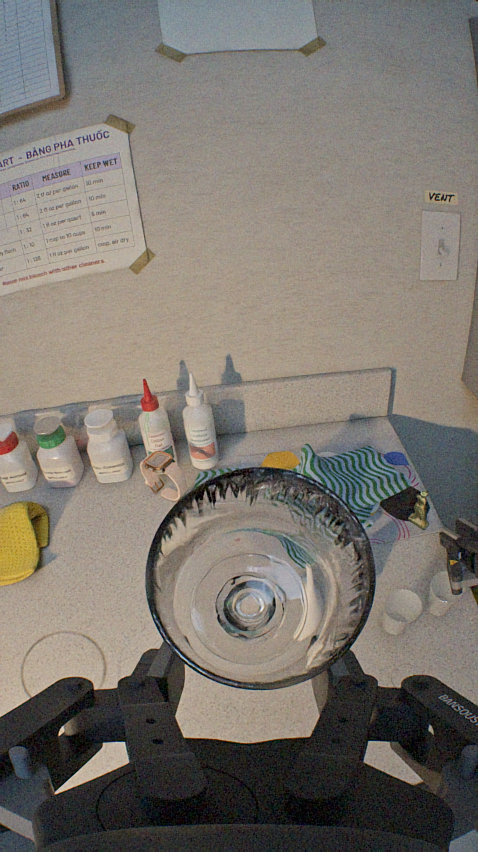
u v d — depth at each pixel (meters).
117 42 0.392
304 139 0.497
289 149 0.506
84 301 0.626
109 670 0.455
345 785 0.061
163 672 0.130
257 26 0.386
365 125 0.480
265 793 0.069
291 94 0.455
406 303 0.652
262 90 0.452
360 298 0.646
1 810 0.061
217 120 0.478
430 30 0.367
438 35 0.370
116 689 0.123
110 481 0.700
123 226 0.560
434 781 0.082
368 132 0.487
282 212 0.563
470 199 0.539
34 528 0.626
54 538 0.622
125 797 0.067
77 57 0.398
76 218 0.546
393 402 0.767
